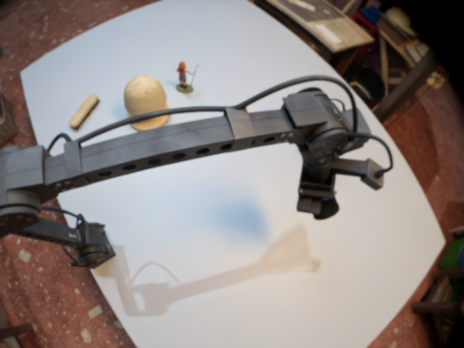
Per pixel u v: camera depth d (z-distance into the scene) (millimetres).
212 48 968
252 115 278
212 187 820
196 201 809
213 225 792
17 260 1460
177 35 991
